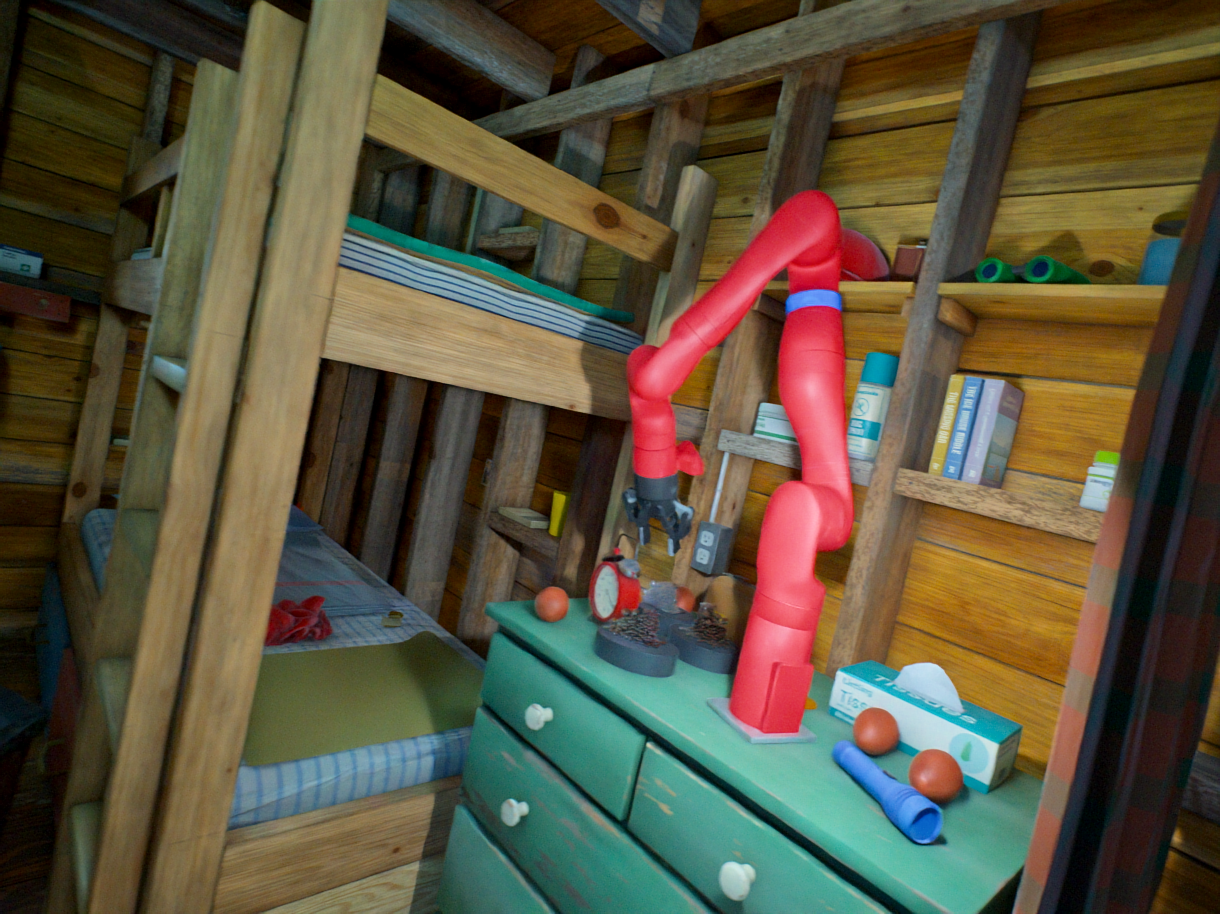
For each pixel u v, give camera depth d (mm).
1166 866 973
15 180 2266
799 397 931
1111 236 1114
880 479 1187
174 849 1012
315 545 2438
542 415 2116
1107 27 1154
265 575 1027
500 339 1226
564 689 1026
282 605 1730
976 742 886
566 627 1153
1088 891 525
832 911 695
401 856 1292
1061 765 563
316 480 2935
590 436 1754
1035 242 1194
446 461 2367
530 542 1884
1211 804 838
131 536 1131
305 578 2089
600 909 921
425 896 1354
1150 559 525
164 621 980
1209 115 1040
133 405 2602
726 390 1454
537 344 1282
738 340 1447
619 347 1489
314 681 1507
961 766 894
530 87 2036
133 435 1203
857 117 1480
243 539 996
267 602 1036
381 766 1288
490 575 2097
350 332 1044
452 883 1170
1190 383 522
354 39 970
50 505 2489
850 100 1497
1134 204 1096
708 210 1527
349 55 970
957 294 1122
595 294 2049
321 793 1209
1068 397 1130
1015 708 1131
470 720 1489
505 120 2164
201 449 971
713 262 1727
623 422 1807
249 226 959
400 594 2205
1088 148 1153
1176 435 524
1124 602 517
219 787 1040
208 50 2395
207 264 945
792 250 953
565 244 2054
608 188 2065
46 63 2262
